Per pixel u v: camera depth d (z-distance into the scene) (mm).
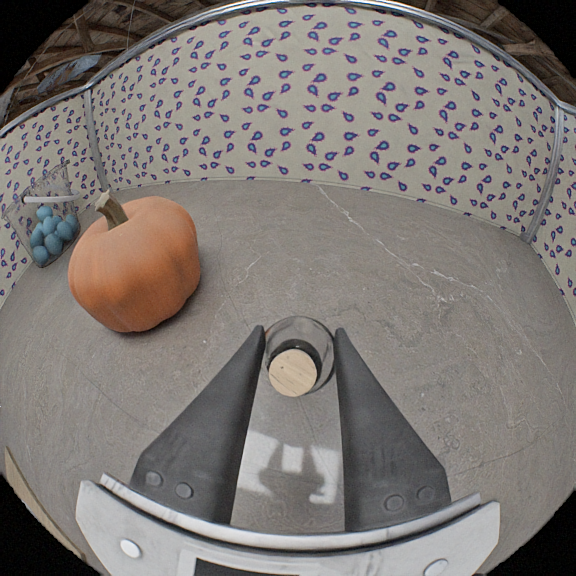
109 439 148
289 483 148
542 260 404
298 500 134
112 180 724
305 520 118
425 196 555
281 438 182
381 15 197
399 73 328
